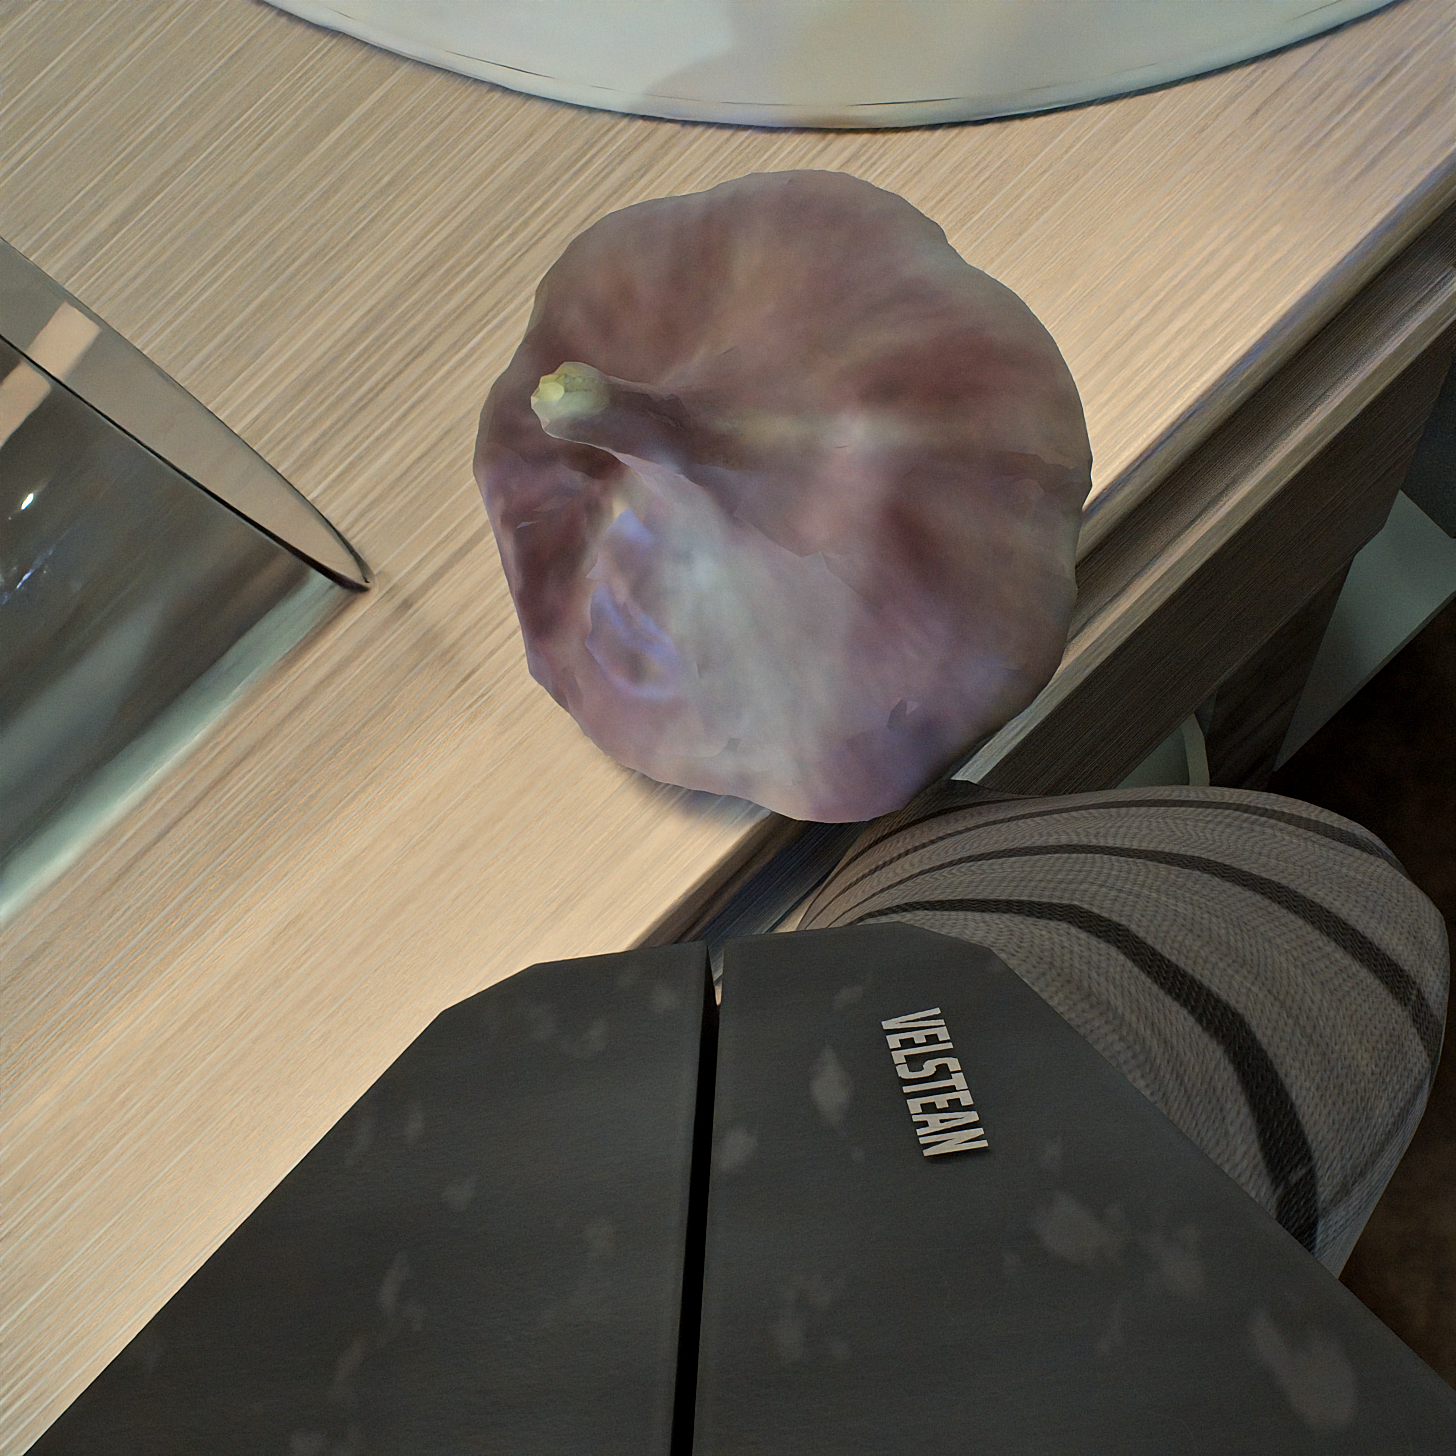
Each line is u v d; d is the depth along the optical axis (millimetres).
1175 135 350
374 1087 198
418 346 354
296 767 349
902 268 314
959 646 310
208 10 361
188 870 348
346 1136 193
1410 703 1201
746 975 204
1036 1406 159
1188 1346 162
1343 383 386
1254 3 346
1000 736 384
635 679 312
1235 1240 170
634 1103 191
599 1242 178
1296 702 895
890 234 317
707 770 318
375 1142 192
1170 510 365
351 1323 174
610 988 205
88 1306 343
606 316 316
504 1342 170
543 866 345
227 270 357
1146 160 350
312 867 347
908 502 306
